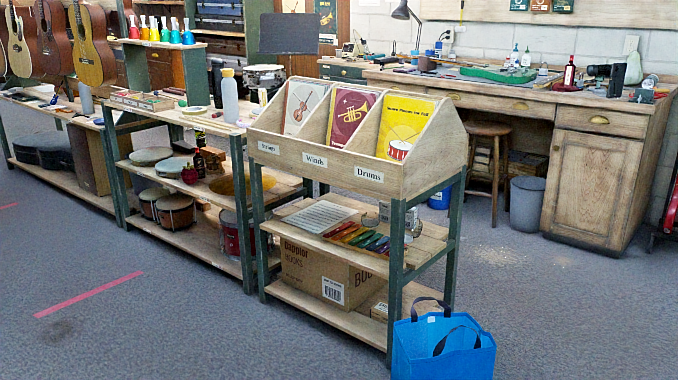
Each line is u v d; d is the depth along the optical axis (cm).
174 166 291.2
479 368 178.3
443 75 328.0
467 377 178.7
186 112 265.7
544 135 356.0
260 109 266.7
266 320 243.6
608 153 274.1
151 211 319.5
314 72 476.9
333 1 439.4
